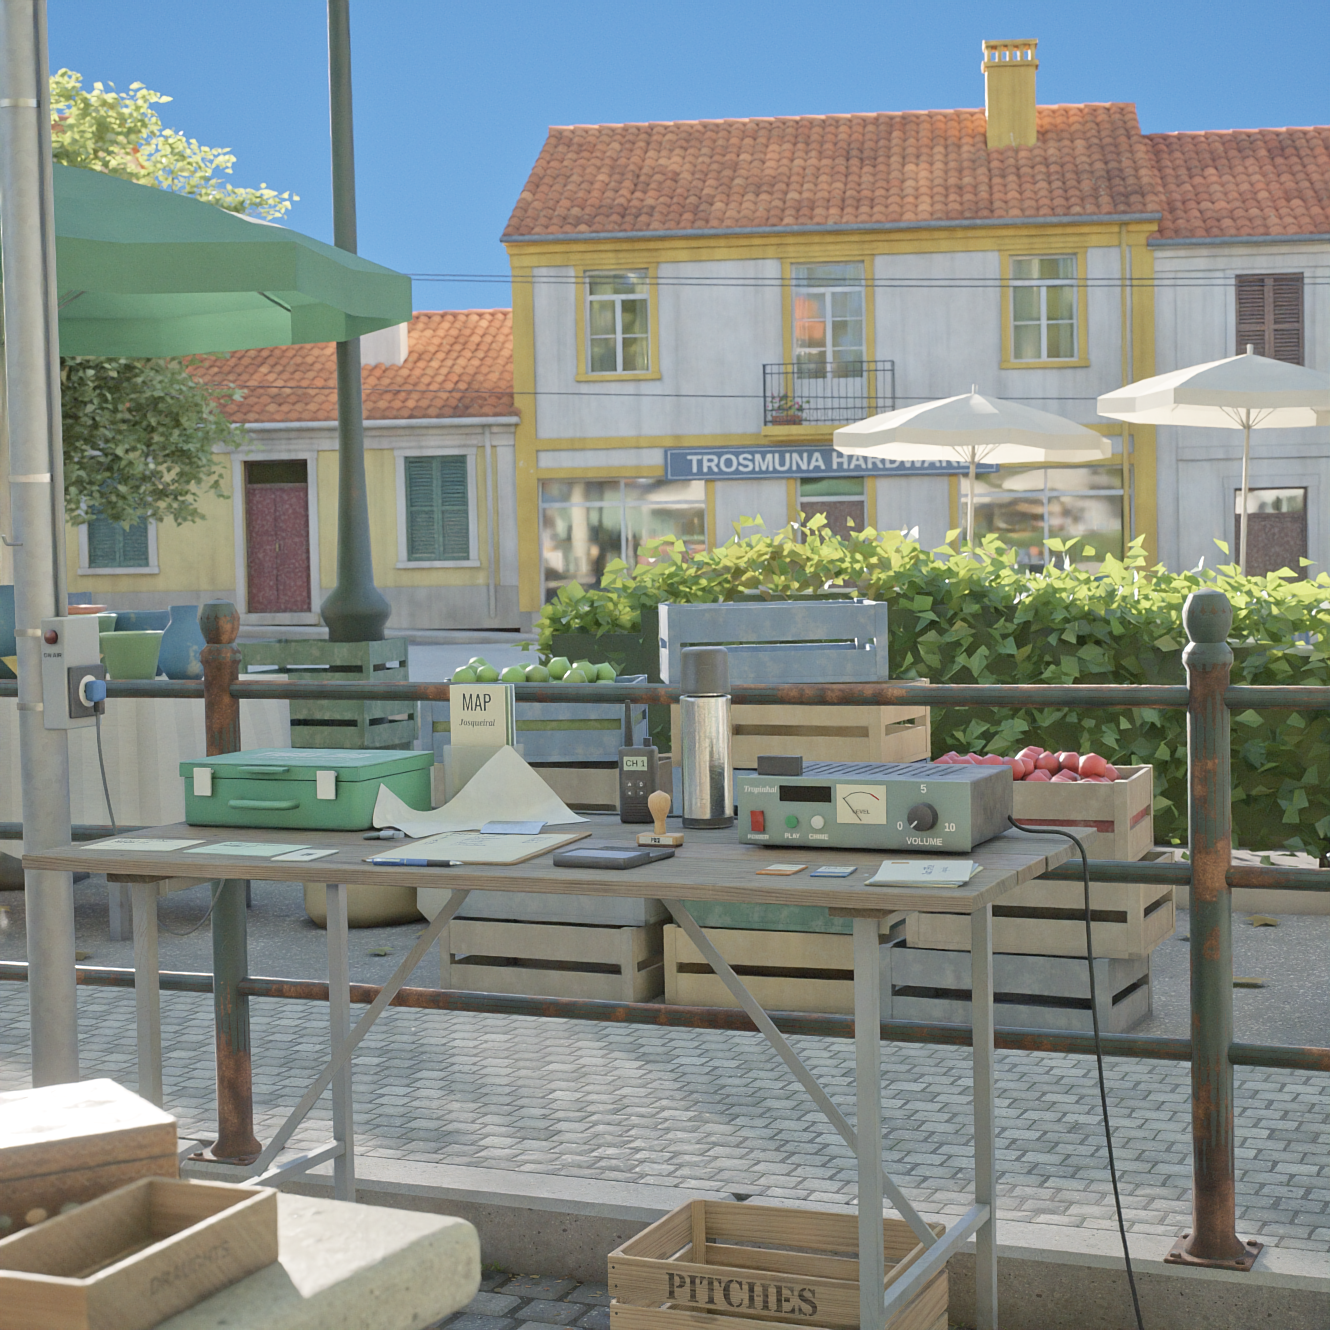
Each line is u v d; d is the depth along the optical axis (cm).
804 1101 440.9
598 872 300.8
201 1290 139.6
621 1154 406.0
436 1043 498.6
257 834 347.7
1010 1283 347.7
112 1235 147.0
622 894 293.7
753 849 319.4
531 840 330.1
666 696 371.1
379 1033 509.9
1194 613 335.5
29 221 374.7
